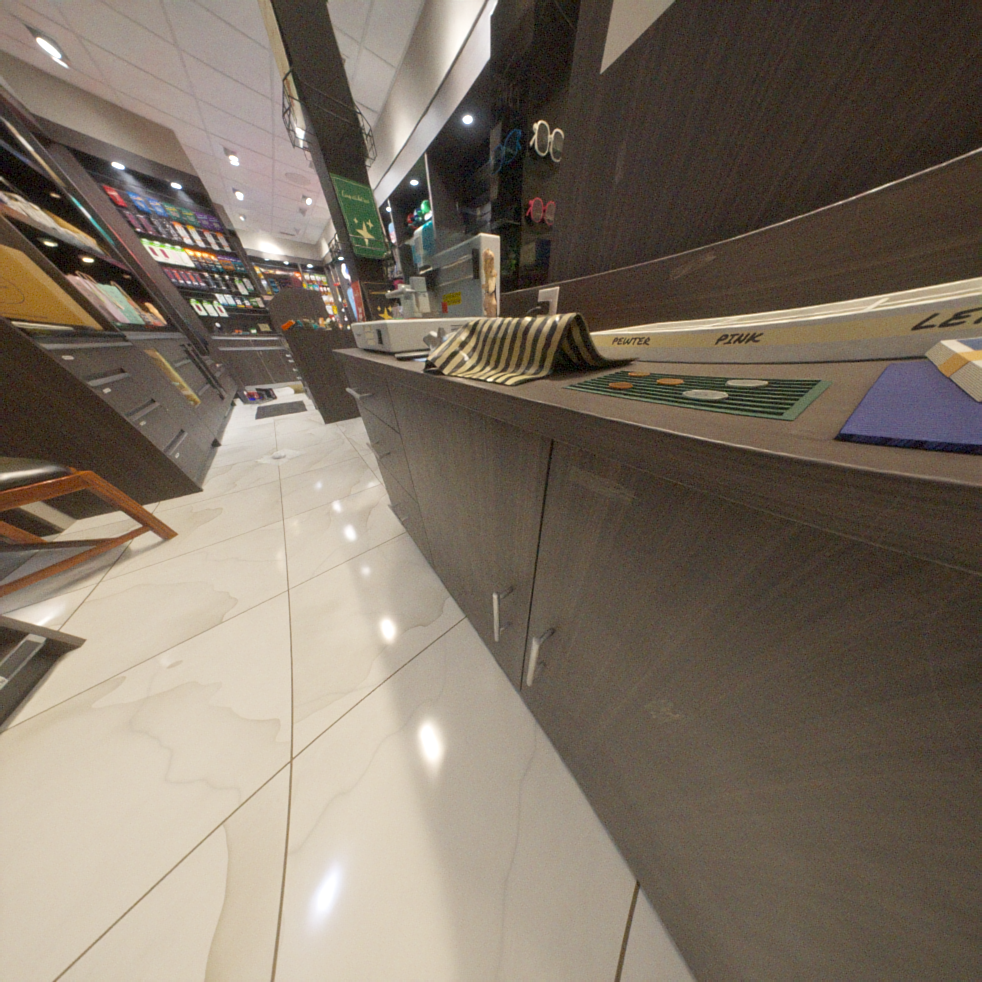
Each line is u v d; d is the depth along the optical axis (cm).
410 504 88.7
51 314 177.0
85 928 57.2
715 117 44.3
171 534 139.7
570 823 57.6
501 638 61.2
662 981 48.6
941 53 34.8
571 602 31.0
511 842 56.1
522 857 54.9
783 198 41.6
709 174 45.7
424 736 68.3
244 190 466.8
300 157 376.4
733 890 28.7
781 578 14.3
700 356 29.8
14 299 171.6
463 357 33.0
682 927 40.9
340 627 93.3
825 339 24.0
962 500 9.1
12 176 268.6
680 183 48.1
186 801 65.2
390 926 51.5
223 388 368.9
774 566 14.3
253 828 60.7
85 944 56.2
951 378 16.0
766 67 40.9
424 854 55.7
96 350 164.4
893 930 18.8
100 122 343.3
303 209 510.4
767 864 23.8
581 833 56.8
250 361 464.6
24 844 65.9
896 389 15.6
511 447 28.7
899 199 34.7
